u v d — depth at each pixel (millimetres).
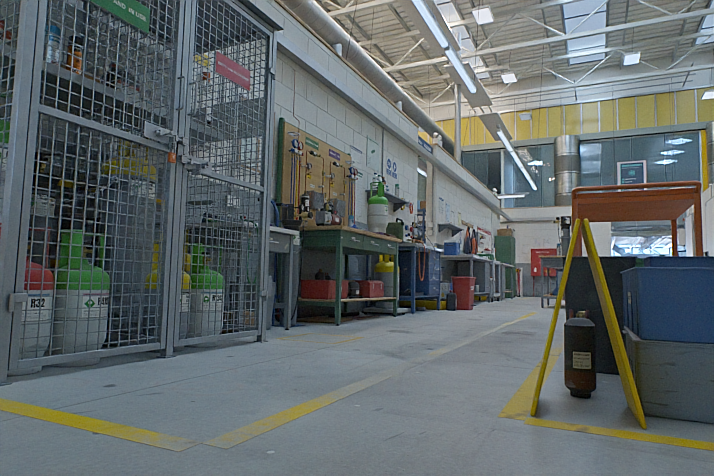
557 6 14554
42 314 1917
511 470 1027
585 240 1580
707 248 9389
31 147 1801
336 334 3544
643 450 1173
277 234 3669
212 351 2585
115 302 2672
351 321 4715
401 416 1420
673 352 1465
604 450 1167
